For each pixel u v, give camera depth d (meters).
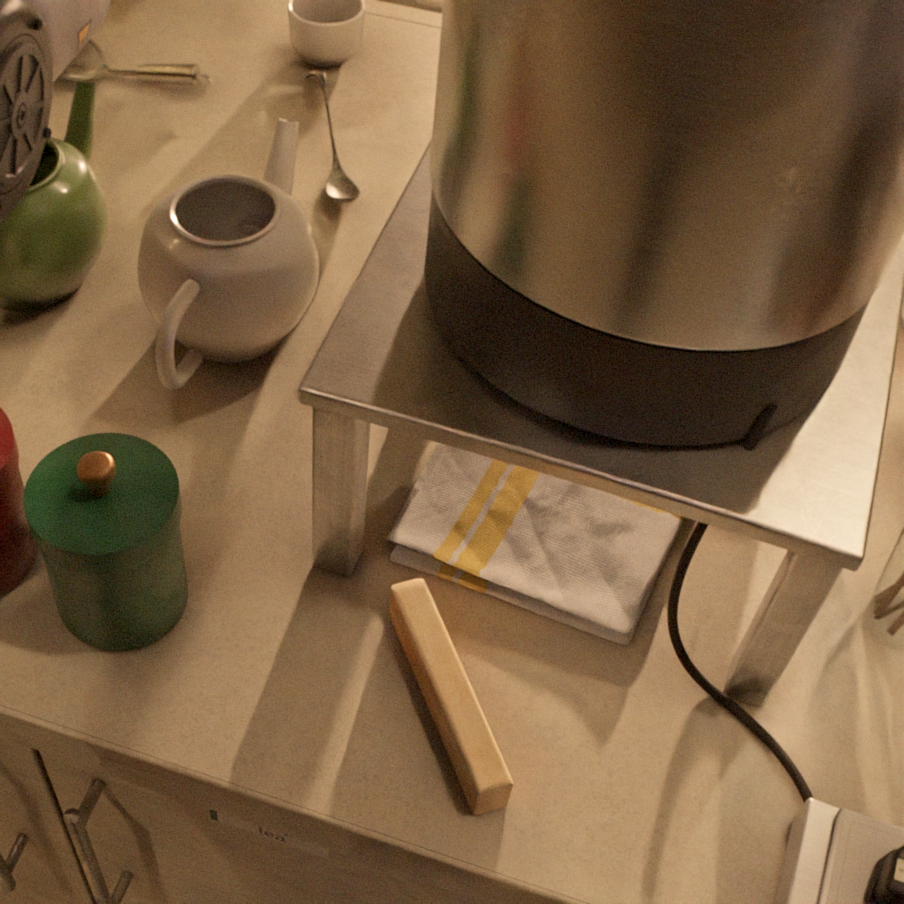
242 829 0.883
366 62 1.116
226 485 0.889
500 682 0.820
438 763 0.794
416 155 1.053
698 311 0.592
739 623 0.842
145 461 0.759
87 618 0.796
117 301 0.970
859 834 0.731
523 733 0.804
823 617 0.845
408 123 1.073
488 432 0.691
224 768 0.792
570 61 0.505
